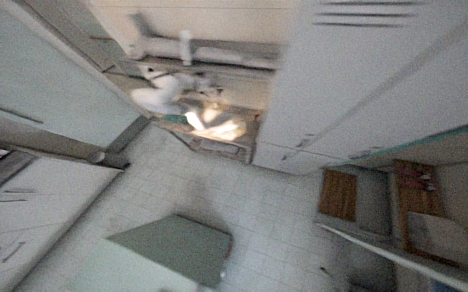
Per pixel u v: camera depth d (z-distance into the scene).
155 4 0.640
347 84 0.377
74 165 1.353
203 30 0.690
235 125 1.114
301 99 0.476
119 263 0.707
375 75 0.335
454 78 0.295
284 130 0.710
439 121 0.405
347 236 0.937
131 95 2.779
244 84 0.959
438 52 0.264
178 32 0.737
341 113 0.485
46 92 1.230
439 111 0.375
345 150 0.728
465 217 0.968
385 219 1.420
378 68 0.318
